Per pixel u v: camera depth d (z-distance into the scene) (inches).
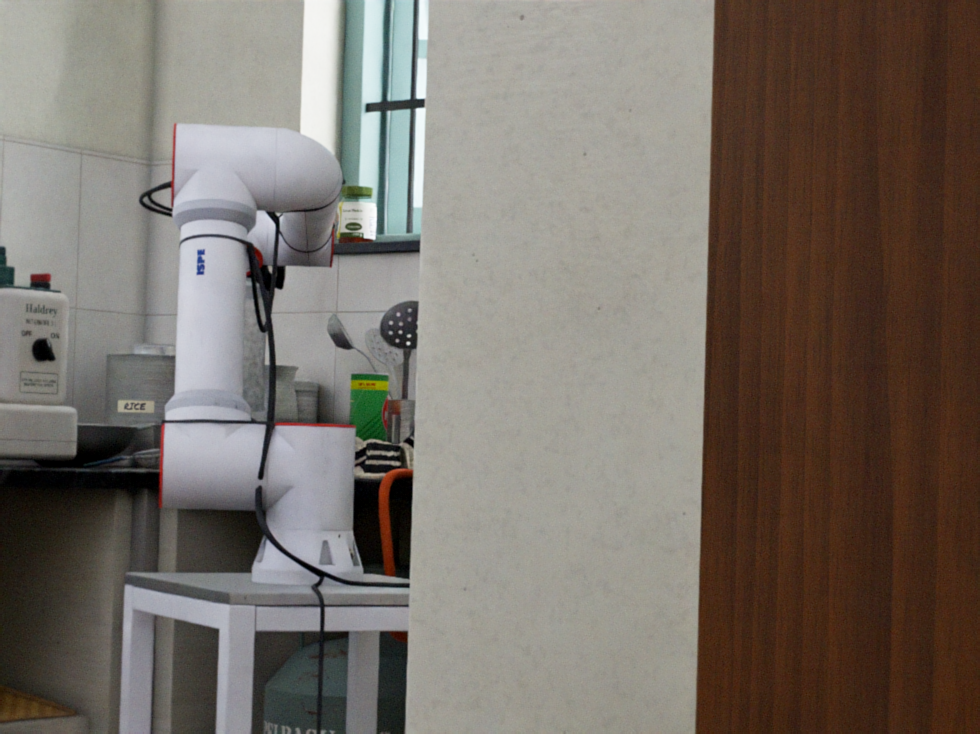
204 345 123.69
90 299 179.64
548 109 58.12
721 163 46.95
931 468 43.97
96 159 180.13
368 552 166.20
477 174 59.30
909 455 44.24
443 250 59.81
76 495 151.86
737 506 46.35
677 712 55.12
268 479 121.96
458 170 59.65
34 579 153.73
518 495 58.08
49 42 176.58
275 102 178.13
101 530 150.39
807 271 45.70
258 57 179.36
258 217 142.95
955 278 43.88
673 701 55.20
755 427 46.20
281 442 122.46
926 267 44.23
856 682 44.65
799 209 45.87
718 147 47.01
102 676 149.70
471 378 59.09
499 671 58.15
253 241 141.98
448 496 59.33
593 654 56.56
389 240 177.07
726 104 46.95
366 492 139.92
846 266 45.21
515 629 57.93
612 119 57.00
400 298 169.78
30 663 153.56
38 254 175.28
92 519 150.91
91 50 180.13
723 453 46.59
